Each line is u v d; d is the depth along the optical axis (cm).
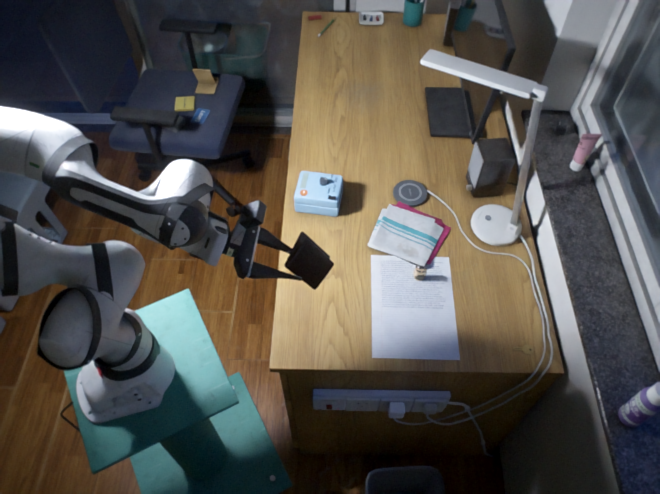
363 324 136.8
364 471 187.3
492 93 142.7
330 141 174.5
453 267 146.9
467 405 148.5
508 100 181.9
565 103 157.2
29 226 216.5
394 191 161.2
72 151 90.3
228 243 107.9
